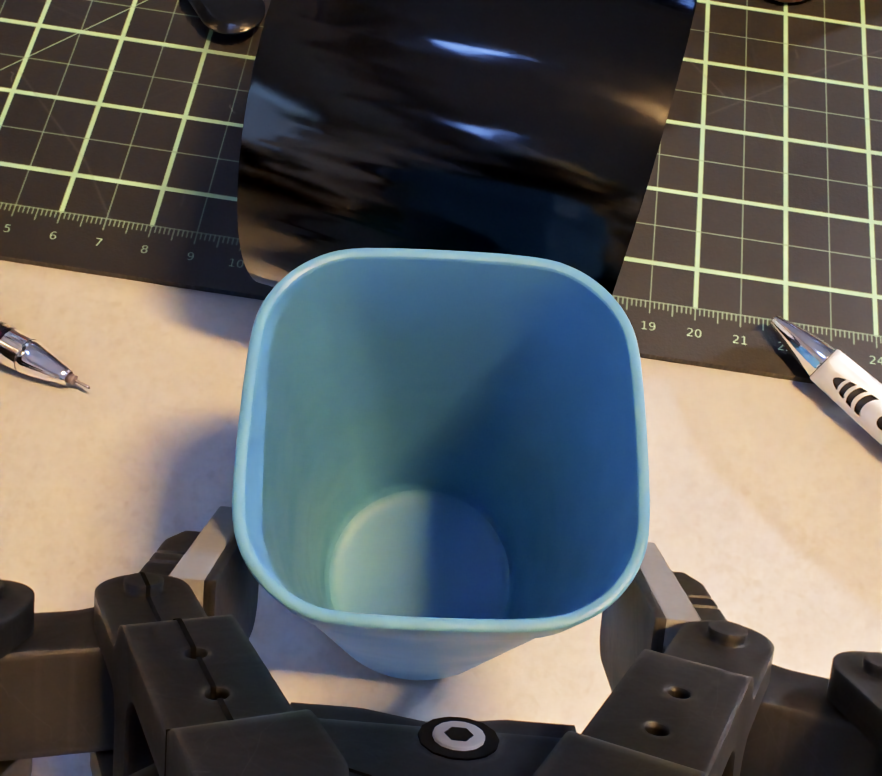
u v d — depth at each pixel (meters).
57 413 0.264
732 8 0.332
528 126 0.198
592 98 0.197
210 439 0.264
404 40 0.199
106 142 0.296
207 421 0.266
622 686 0.107
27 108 0.299
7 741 0.125
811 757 0.127
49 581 0.246
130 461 0.260
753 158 0.308
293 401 0.192
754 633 0.137
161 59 0.309
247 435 0.158
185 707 0.095
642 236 0.294
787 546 0.262
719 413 0.276
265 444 0.171
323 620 0.148
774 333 0.284
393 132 0.201
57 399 0.266
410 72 0.199
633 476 0.162
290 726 0.088
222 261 0.282
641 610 0.151
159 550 0.162
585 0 0.202
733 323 0.285
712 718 0.102
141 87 0.304
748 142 0.311
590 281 0.174
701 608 0.158
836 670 0.128
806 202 0.303
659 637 0.142
